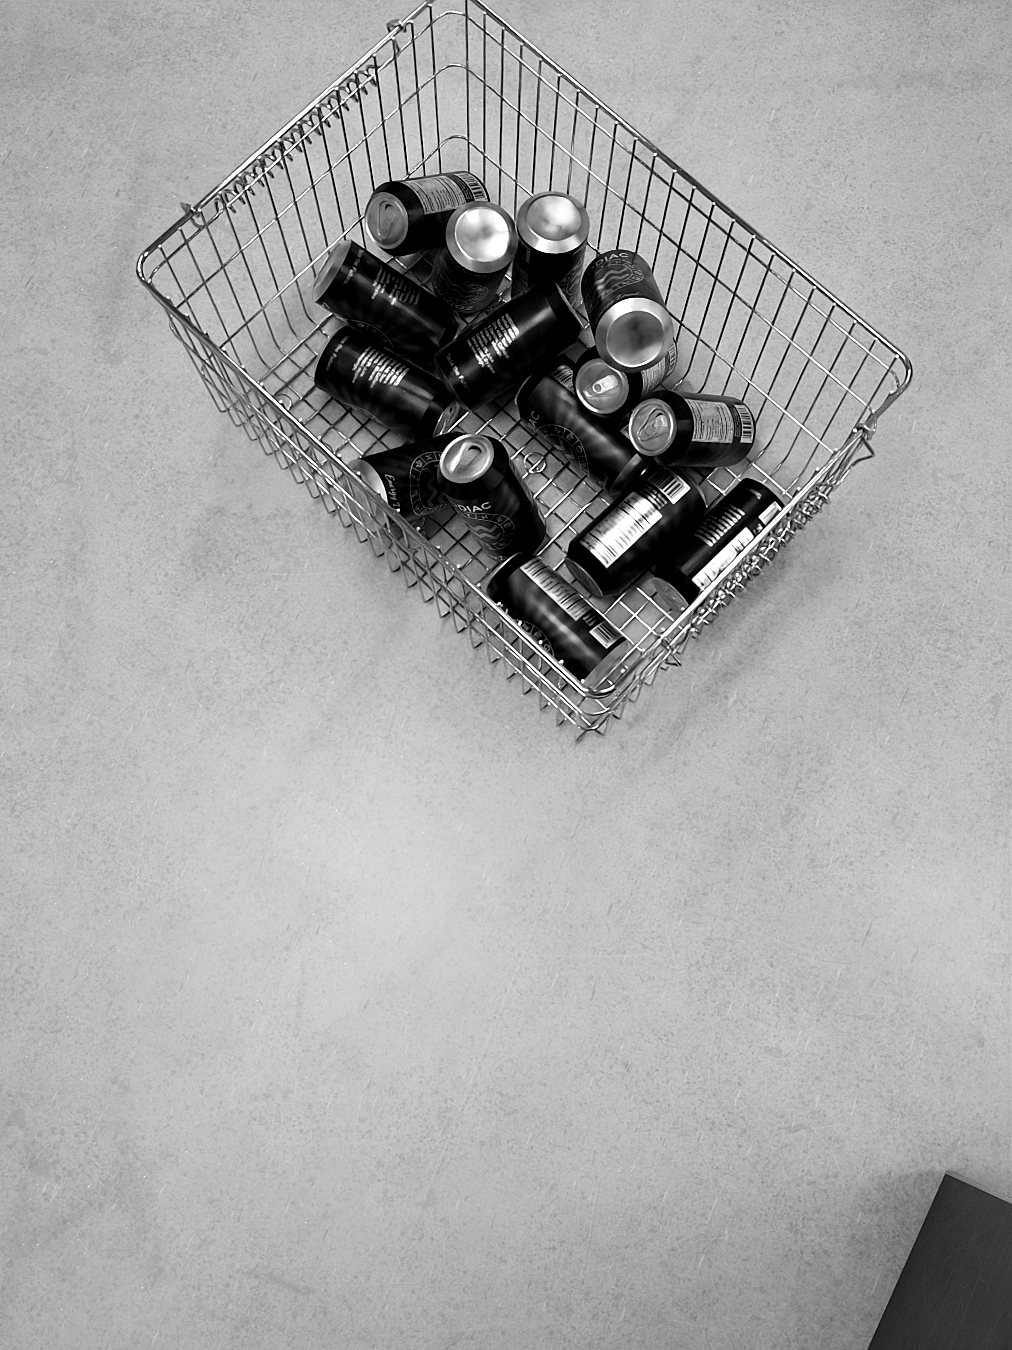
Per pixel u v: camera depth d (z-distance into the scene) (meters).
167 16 1.258
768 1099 1.043
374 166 1.223
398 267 1.201
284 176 1.221
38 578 1.136
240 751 1.103
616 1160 1.033
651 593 1.133
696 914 1.074
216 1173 1.030
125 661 1.120
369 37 1.253
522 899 1.077
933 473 1.157
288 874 1.081
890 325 1.188
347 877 1.081
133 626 1.127
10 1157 1.033
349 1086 1.045
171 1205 1.025
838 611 1.130
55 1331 1.006
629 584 1.135
